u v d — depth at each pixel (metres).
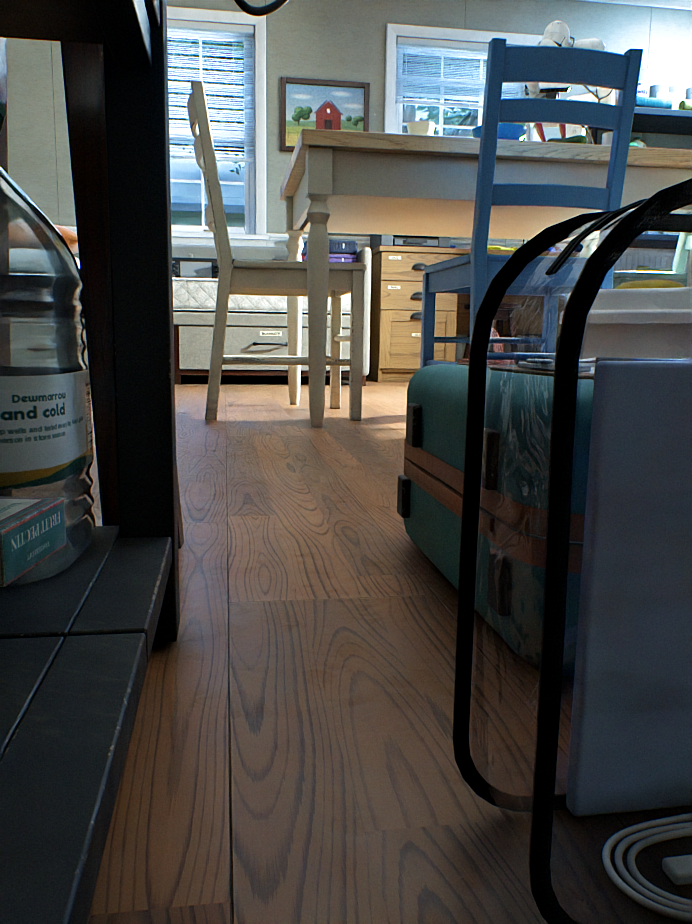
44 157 4.470
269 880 0.338
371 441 1.809
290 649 0.590
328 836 0.369
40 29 0.518
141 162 0.526
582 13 4.799
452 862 0.351
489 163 1.833
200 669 0.552
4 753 0.271
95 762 0.266
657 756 0.381
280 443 1.752
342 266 2.191
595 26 4.824
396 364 4.360
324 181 1.974
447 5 4.670
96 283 0.644
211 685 0.527
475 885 0.337
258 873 0.342
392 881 0.339
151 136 0.524
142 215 0.532
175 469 0.588
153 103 0.521
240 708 0.495
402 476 0.862
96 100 0.630
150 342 0.546
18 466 0.435
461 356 5.032
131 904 0.323
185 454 1.567
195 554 0.845
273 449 1.655
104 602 0.426
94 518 1.005
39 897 0.202
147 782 0.411
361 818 0.383
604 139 4.818
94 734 0.284
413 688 0.527
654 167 2.121
